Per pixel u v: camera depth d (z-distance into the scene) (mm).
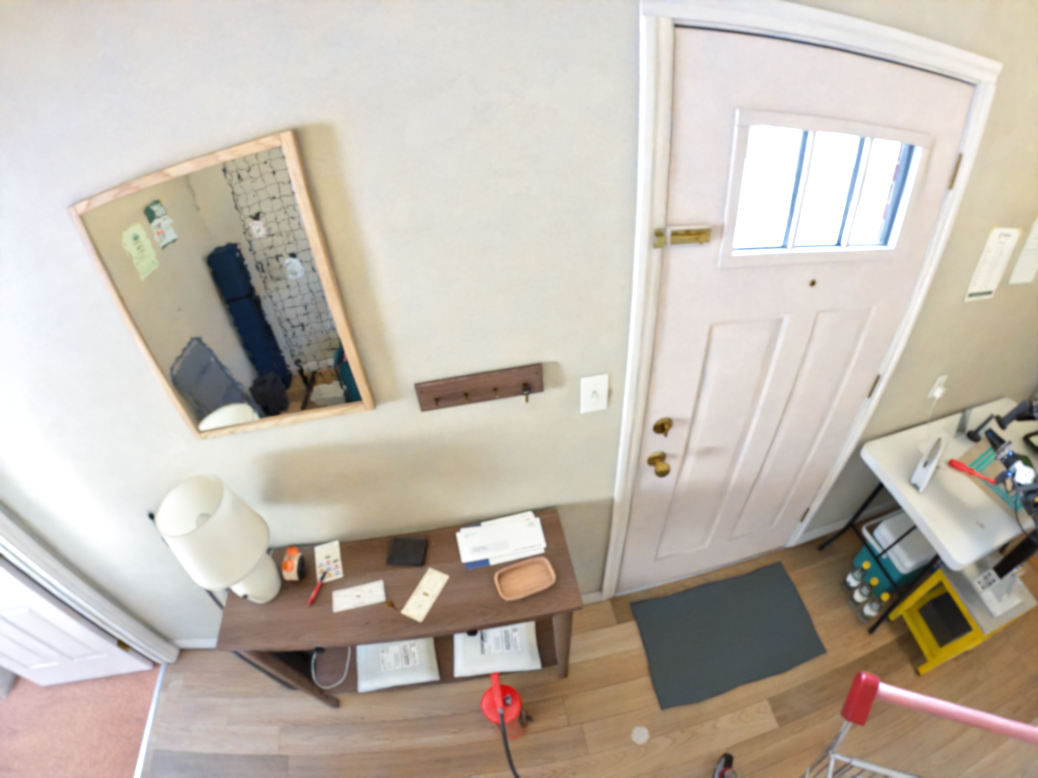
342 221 763
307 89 603
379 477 1198
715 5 592
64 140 525
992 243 1024
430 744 1474
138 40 473
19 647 1260
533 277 908
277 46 547
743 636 1700
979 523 1164
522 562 1221
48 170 544
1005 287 1163
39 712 1369
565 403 1142
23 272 636
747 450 1423
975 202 920
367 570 1243
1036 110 740
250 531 1010
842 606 1720
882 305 1118
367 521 1310
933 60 657
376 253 816
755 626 1725
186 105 564
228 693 1592
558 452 1253
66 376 807
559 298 950
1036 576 1560
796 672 1539
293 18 525
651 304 985
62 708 1408
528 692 1627
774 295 1036
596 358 1068
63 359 779
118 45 467
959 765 1079
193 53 515
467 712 1574
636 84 687
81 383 829
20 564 1058
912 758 1157
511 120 703
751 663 1599
